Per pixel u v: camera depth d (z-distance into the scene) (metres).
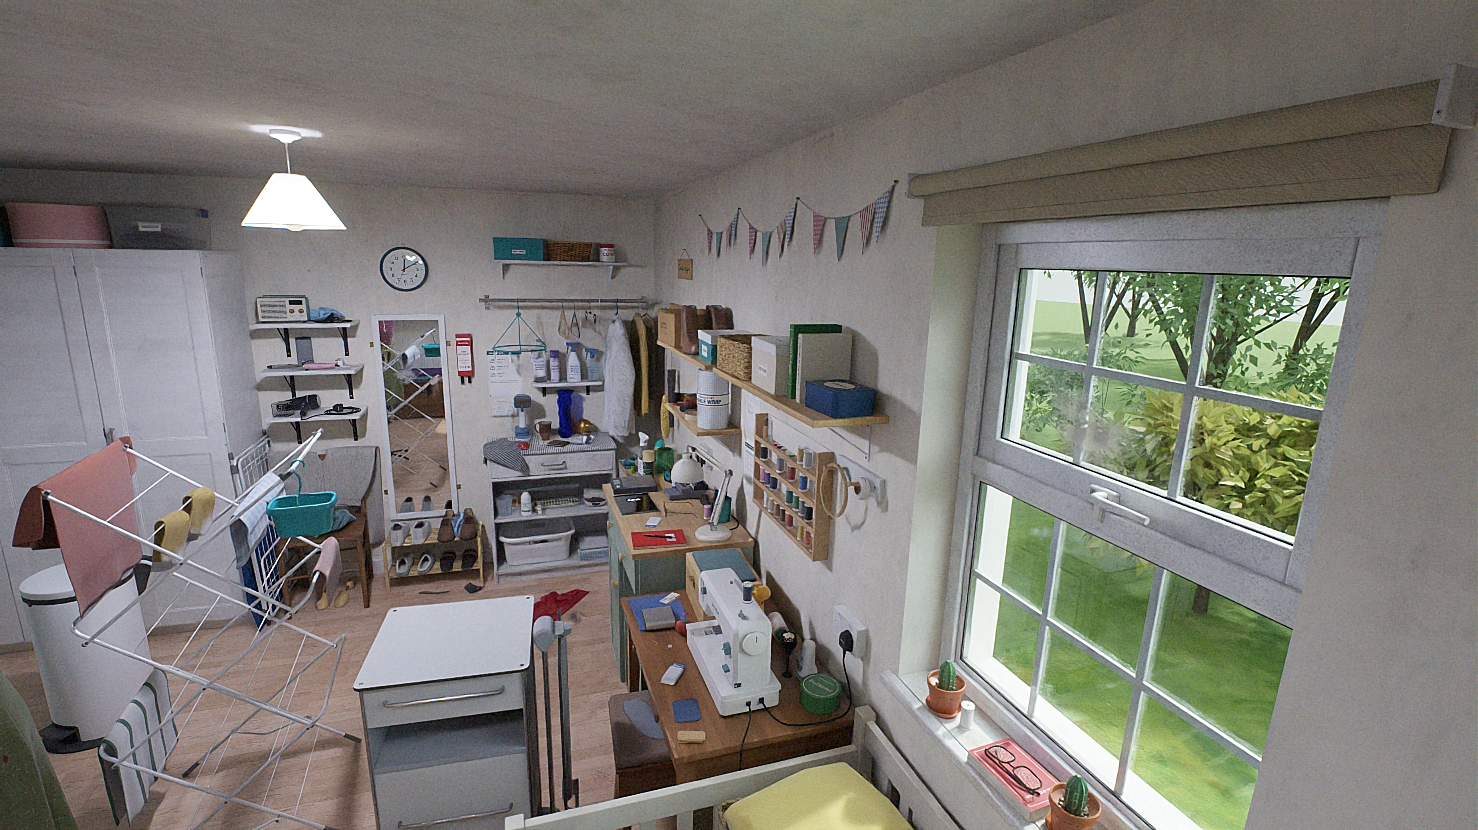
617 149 2.423
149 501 3.301
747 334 2.444
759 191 2.515
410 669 1.832
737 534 2.751
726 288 2.955
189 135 2.278
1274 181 0.815
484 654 1.913
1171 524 1.132
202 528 2.268
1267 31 0.821
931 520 1.661
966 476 1.623
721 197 2.960
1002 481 1.502
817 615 2.203
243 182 3.576
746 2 1.022
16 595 3.192
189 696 3.004
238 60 1.376
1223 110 0.879
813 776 1.609
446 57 1.338
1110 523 1.229
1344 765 0.779
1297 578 0.947
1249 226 0.969
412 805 1.877
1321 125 0.731
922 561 1.680
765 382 2.010
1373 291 0.733
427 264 3.958
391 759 1.862
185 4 1.063
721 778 1.719
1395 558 0.725
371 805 2.442
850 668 1.995
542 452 4.026
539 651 3.450
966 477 1.623
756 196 2.548
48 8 1.081
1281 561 0.967
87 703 2.652
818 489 2.035
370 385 3.999
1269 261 0.963
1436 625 0.693
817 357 1.826
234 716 2.886
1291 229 0.915
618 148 2.401
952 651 1.716
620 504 3.031
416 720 1.825
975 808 1.455
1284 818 0.846
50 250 2.957
